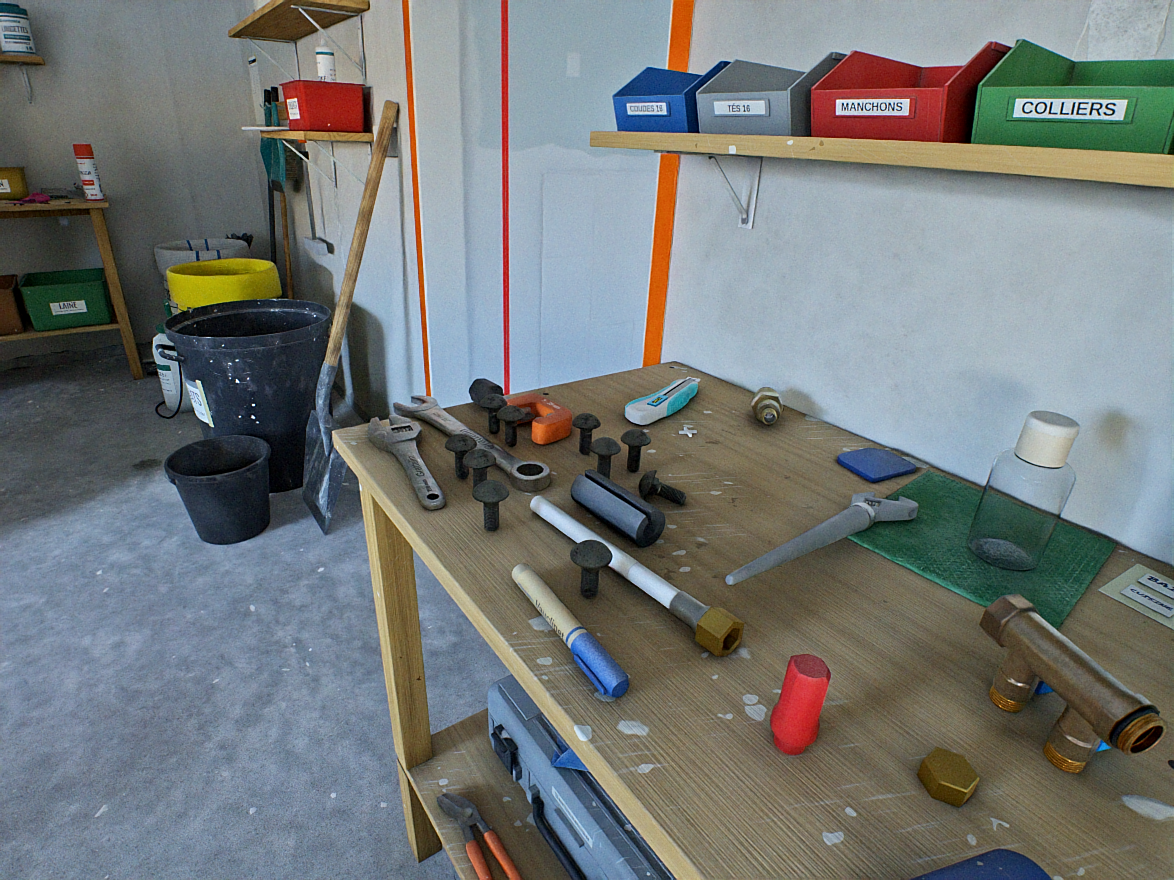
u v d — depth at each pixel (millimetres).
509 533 556
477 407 811
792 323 833
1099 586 519
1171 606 494
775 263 833
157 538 1855
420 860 1052
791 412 844
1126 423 560
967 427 678
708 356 970
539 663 419
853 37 681
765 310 864
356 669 1439
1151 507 557
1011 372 630
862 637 454
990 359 644
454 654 1497
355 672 1431
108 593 1624
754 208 836
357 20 1783
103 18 2775
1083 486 599
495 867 828
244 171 3338
